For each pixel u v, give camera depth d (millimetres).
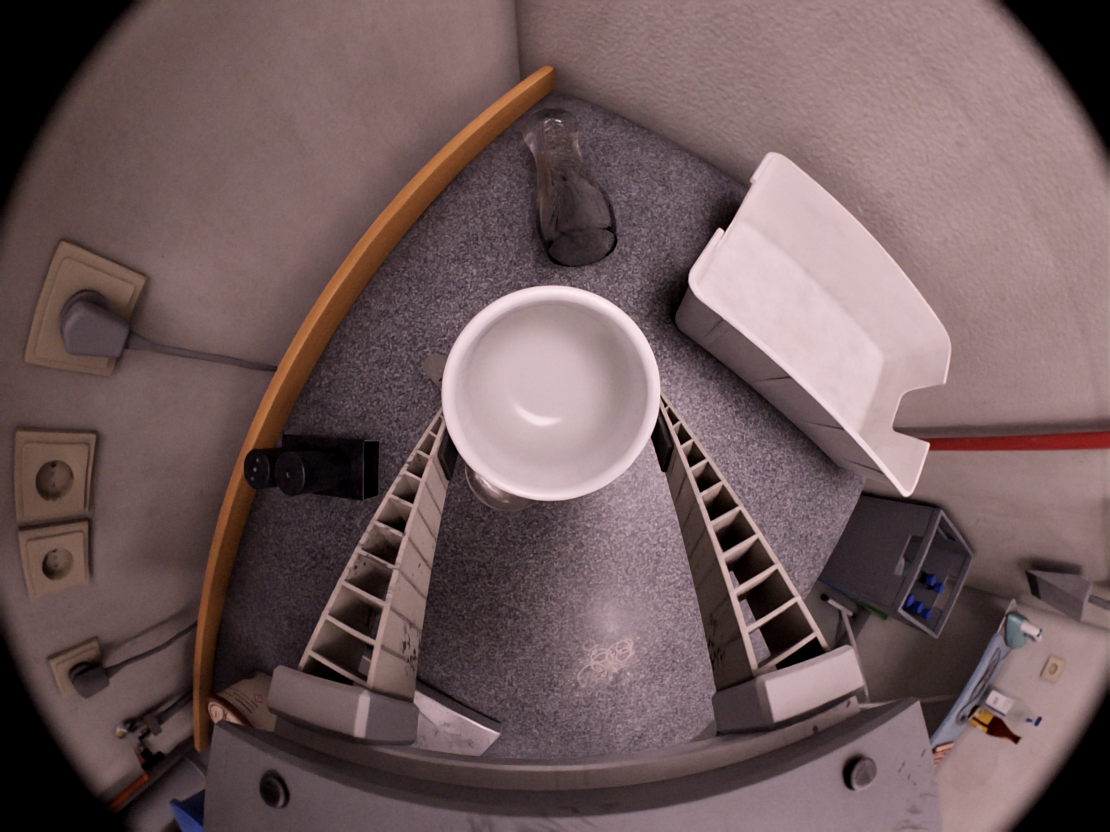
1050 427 172
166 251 121
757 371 262
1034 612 352
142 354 135
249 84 97
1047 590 232
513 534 294
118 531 139
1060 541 203
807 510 307
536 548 295
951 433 376
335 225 269
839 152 207
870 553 694
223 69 72
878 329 298
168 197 99
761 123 236
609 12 190
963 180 125
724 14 145
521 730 284
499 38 241
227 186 140
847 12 81
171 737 182
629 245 311
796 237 288
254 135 131
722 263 312
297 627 278
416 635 78
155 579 193
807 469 309
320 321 266
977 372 257
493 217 307
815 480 309
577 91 314
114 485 131
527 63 294
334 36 118
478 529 293
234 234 171
